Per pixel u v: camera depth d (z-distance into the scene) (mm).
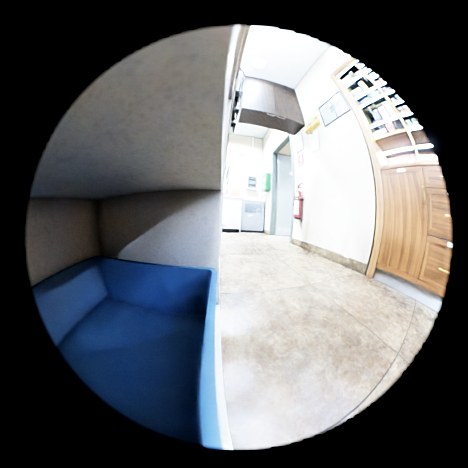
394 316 146
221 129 59
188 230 256
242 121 1312
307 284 607
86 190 98
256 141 3054
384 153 373
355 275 633
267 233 2933
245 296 517
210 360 59
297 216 1551
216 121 51
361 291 429
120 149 52
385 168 338
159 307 225
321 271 774
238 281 656
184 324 205
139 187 178
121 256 238
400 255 300
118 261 199
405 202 241
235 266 872
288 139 1772
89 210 164
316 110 810
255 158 3157
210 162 113
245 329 324
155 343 135
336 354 161
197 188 234
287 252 1314
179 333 177
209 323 99
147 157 81
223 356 218
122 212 221
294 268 853
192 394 60
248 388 124
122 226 227
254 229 3134
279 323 345
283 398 84
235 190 2936
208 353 65
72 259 103
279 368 174
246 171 3197
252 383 138
